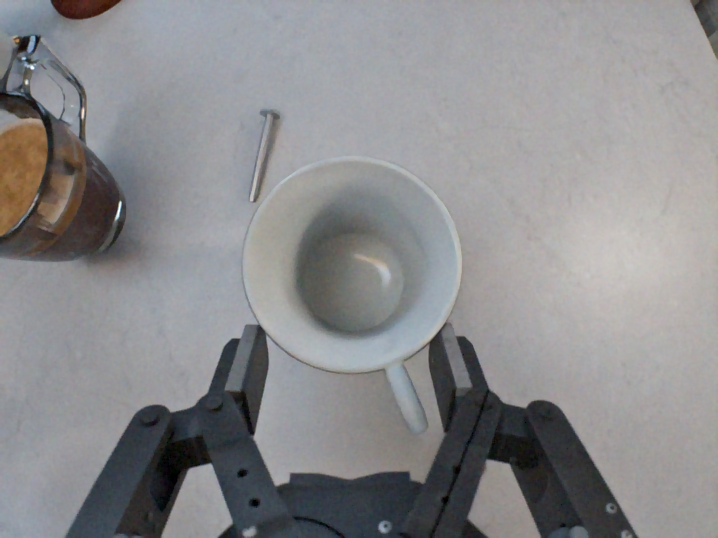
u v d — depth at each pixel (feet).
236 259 0.826
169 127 0.865
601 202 0.852
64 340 0.797
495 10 0.918
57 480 0.754
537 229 0.842
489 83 0.888
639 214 0.850
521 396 0.793
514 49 0.903
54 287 0.812
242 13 0.909
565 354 0.806
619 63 0.904
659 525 0.753
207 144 0.860
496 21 0.913
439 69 0.891
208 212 0.839
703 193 0.860
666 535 0.750
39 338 0.796
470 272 0.827
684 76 0.905
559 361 0.804
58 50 0.896
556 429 0.383
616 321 0.816
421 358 0.802
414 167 0.857
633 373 0.801
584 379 0.799
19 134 0.628
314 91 0.880
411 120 0.872
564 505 0.326
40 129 0.629
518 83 0.890
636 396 0.794
